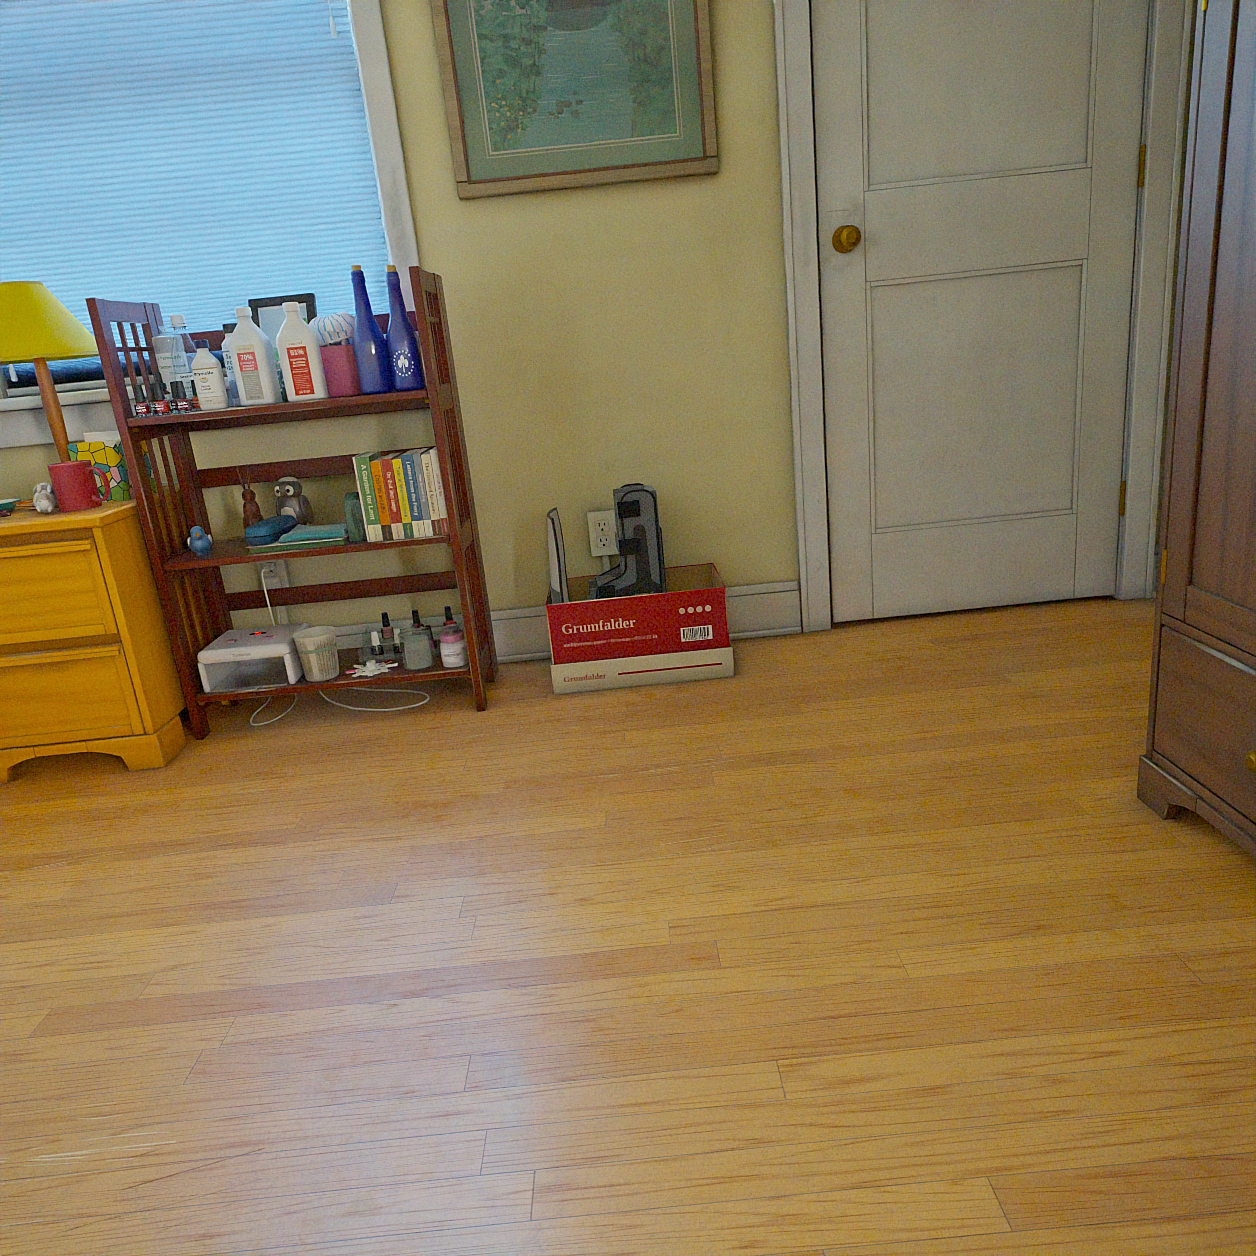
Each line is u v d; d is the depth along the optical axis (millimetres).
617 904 1378
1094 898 1283
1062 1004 1097
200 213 2222
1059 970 1153
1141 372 2341
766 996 1158
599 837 1570
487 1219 899
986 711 1907
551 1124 1000
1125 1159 895
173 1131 1044
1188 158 1248
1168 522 1375
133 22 2107
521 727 2065
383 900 1450
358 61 2123
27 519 1936
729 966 1219
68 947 1413
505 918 1372
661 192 2214
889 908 1305
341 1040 1157
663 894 1391
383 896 1461
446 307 2274
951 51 2154
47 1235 933
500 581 2469
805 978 1183
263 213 2224
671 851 1505
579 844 1555
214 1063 1141
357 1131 1017
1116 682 1985
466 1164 962
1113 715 1832
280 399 2010
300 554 2068
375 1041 1149
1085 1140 919
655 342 2309
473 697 2277
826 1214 869
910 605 2518
